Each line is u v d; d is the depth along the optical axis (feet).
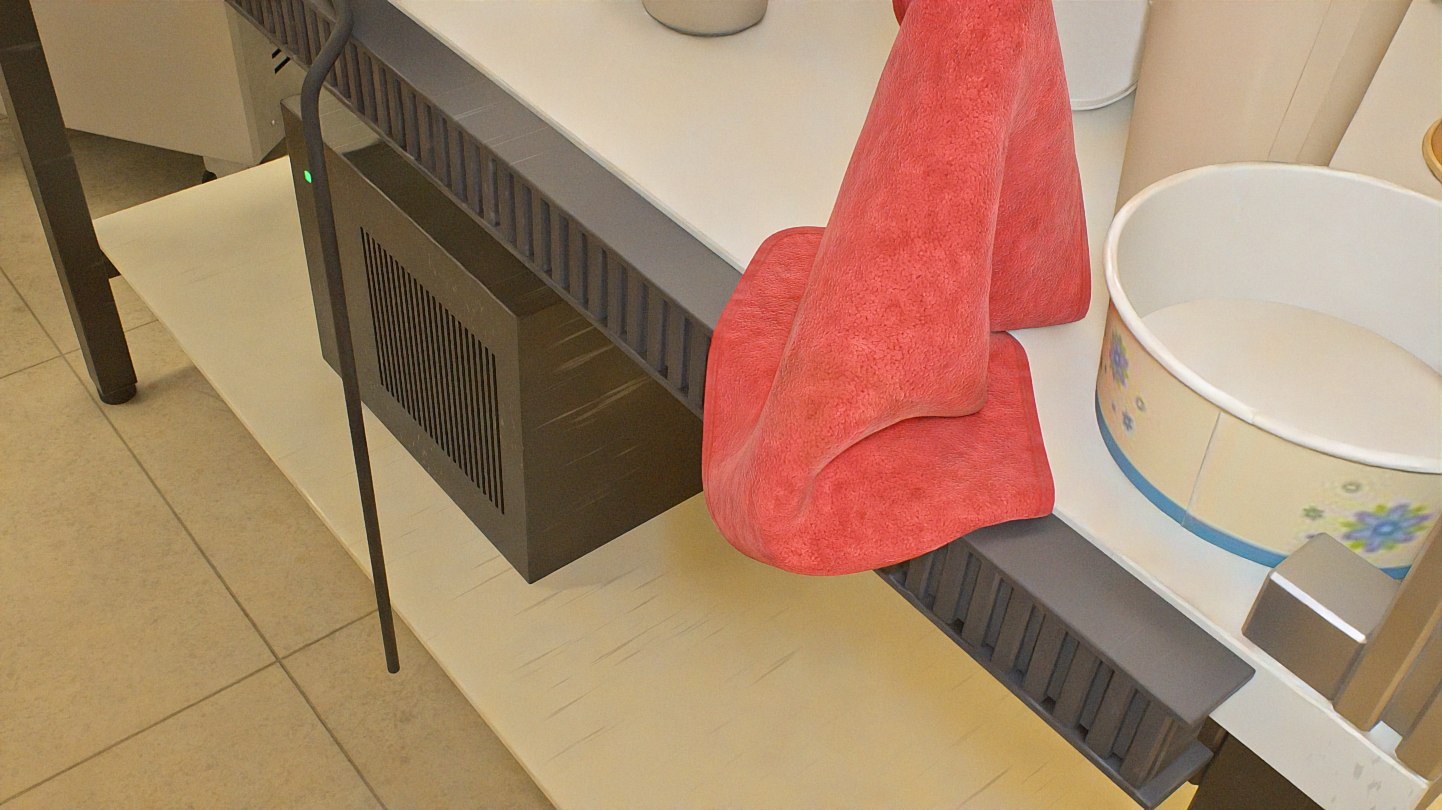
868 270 1.327
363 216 4.020
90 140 7.131
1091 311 1.648
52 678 4.736
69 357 5.921
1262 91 1.504
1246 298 1.643
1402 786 1.210
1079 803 3.719
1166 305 1.621
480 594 4.121
